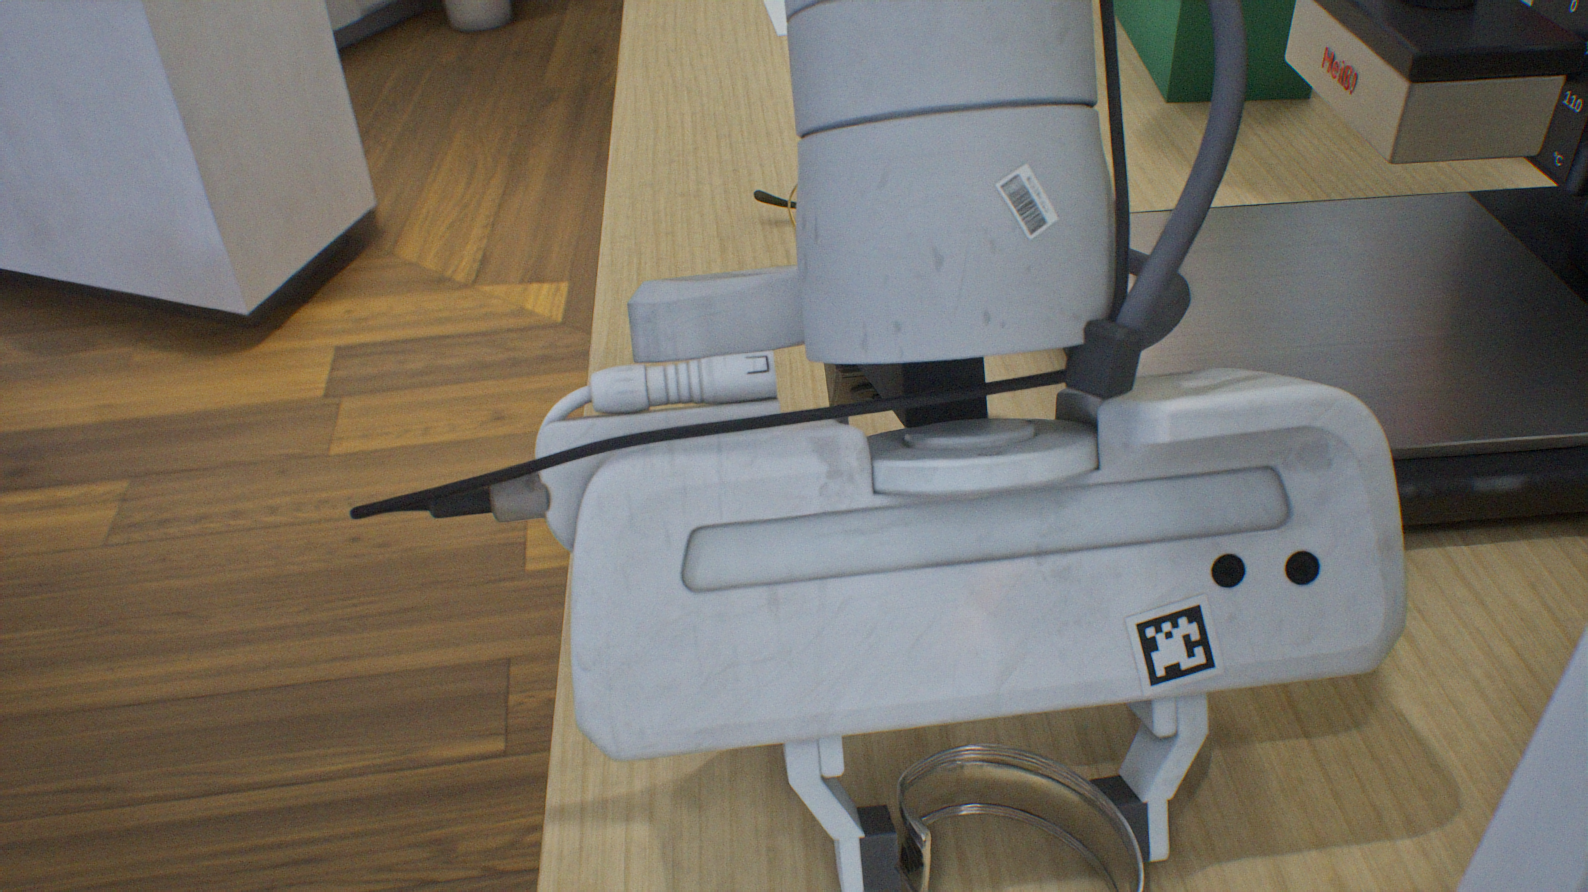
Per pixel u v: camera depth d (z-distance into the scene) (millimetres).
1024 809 340
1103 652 301
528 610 1710
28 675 1645
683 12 856
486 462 1967
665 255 595
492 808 1460
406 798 1474
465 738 1541
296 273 2392
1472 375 448
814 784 309
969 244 267
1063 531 300
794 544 295
